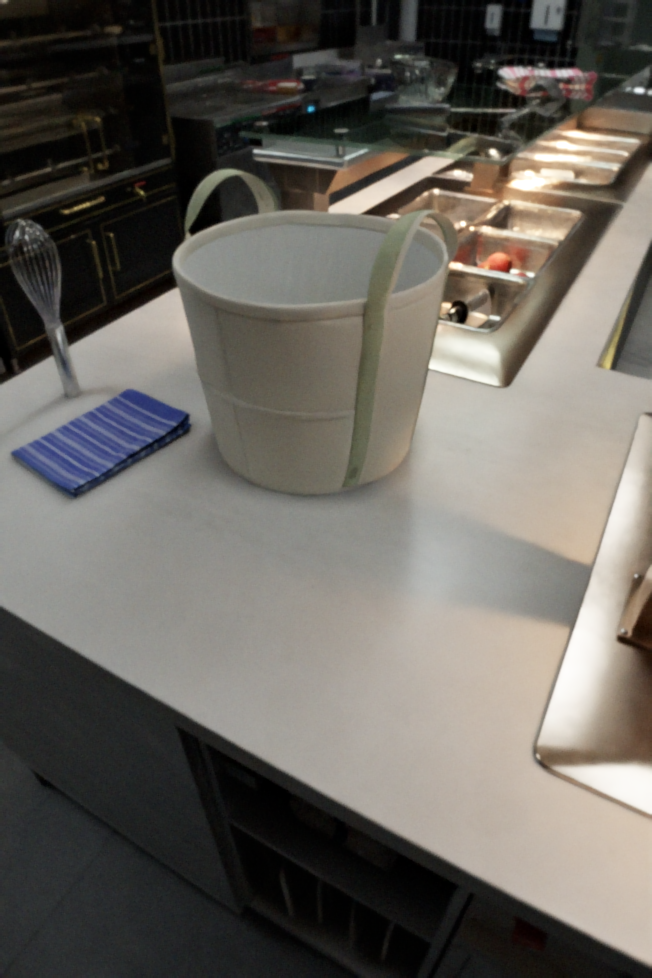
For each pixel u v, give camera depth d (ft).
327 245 3.185
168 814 3.155
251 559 2.592
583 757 1.905
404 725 2.016
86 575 2.529
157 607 2.401
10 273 8.862
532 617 2.345
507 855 1.703
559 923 1.582
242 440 2.790
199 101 11.109
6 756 4.959
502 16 19.467
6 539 2.692
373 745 1.965
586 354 3.929
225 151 11.205
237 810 2.931
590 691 2.083
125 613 2.379
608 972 1.869
